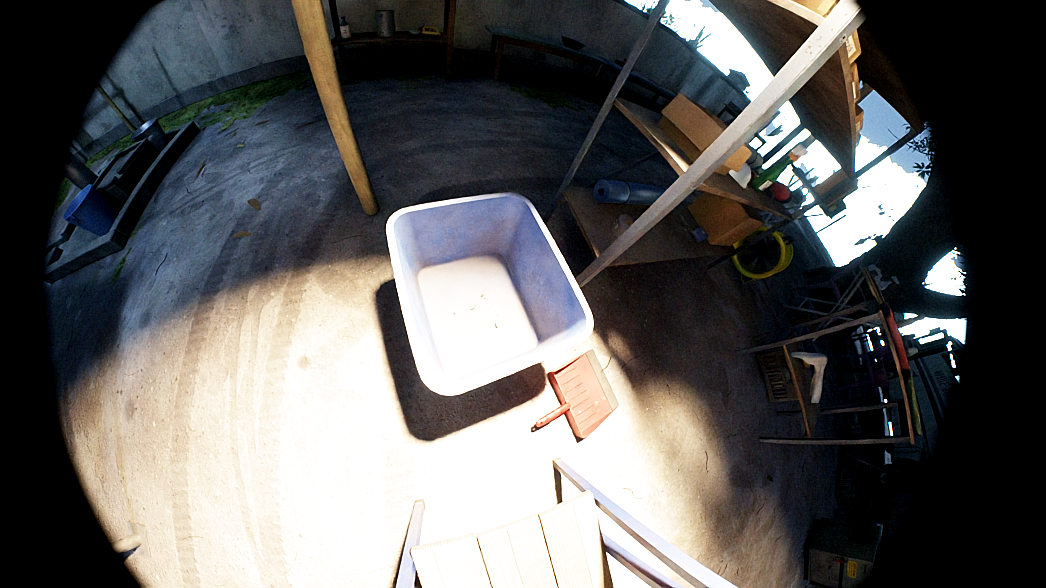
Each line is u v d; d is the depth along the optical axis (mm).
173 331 444
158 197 573
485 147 1148
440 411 613
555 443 640
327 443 500
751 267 1251
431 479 531
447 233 635
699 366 882
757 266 1129
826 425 1007
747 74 6499
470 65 1767
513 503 544
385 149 994
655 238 806
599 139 1538
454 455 571
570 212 1065
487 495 541
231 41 729
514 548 323
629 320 886
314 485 442
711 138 336
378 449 531
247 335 541
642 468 651
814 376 628
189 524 239
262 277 623
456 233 652
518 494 557
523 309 758
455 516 500
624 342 839
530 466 598
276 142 885
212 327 507
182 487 280
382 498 478
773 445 801
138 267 441
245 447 417
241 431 431
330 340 614
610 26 1505
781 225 736
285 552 329
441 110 1249
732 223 793
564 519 363
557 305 594
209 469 345
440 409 616
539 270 632
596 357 784
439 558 291
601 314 865
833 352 1554
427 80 1447
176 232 561
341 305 664
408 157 997
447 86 1442
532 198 1045
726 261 1321
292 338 583
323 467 470
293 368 552
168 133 634
